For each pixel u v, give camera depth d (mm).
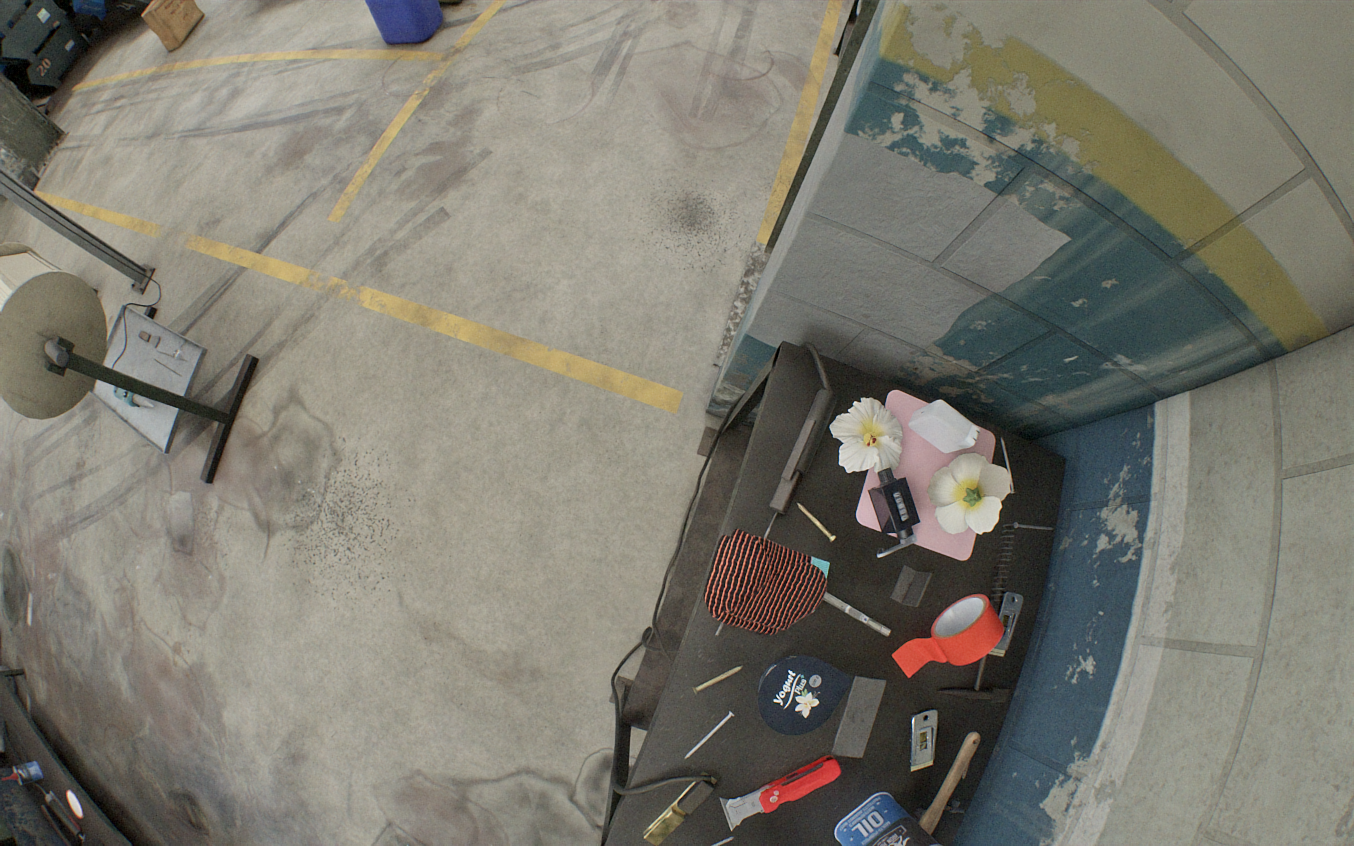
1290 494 259
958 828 560
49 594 1262
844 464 676
